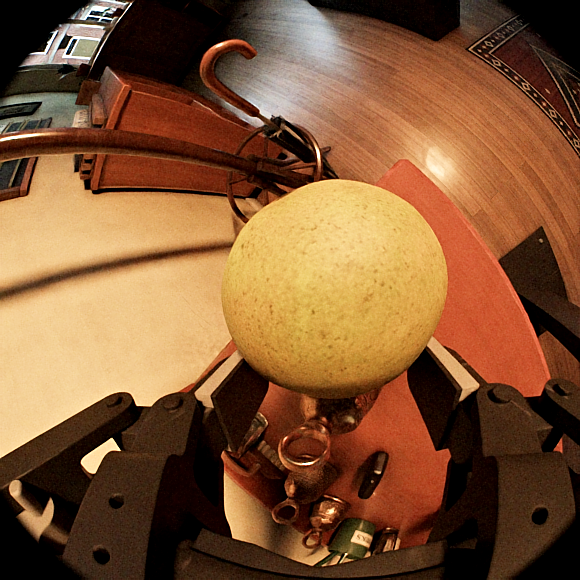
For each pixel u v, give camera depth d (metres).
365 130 0.833
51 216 0.324
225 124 0.648
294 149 0.527
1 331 0.136
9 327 0.156
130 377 0.322
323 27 0.653
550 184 0.440
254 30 0.827
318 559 0.234
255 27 0.811
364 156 0.879
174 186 0.744
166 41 0.745
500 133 0.509
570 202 0.389
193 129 0.578
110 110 0.314
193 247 0.664
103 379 0.280
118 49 0.514
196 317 0.518
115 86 0.296
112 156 0.433
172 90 0.728
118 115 0.332
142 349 0.374
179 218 0.704
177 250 0.609
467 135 0.606
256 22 0.785
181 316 0.490
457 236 0.129
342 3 0.456
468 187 0.689
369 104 0.774
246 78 1.011
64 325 0.267
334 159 0.951
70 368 0.239
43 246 0.283
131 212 0.560
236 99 0.294
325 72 0.796
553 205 0.462
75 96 0.639
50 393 0.183
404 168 0.134
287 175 0.579
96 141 0.175
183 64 1.090
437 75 0.543
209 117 0.575
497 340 0.126
